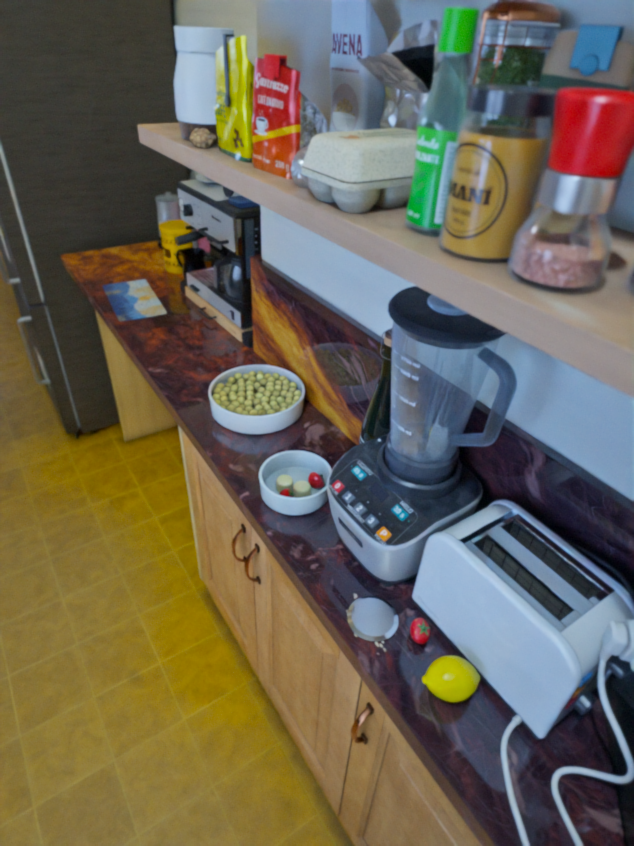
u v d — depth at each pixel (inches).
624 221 22.55
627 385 14.10
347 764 43.60
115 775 56.10
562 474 28.17
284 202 25.66
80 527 83.04
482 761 25.88
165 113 79.34
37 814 53.10
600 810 24.43
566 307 15.75
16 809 53.36
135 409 97.67
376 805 41.44
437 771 25.84
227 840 52.02
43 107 70.98
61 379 91.49
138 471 93.81
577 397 26.94
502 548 27.46
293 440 45.31
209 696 63.05
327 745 47.09
